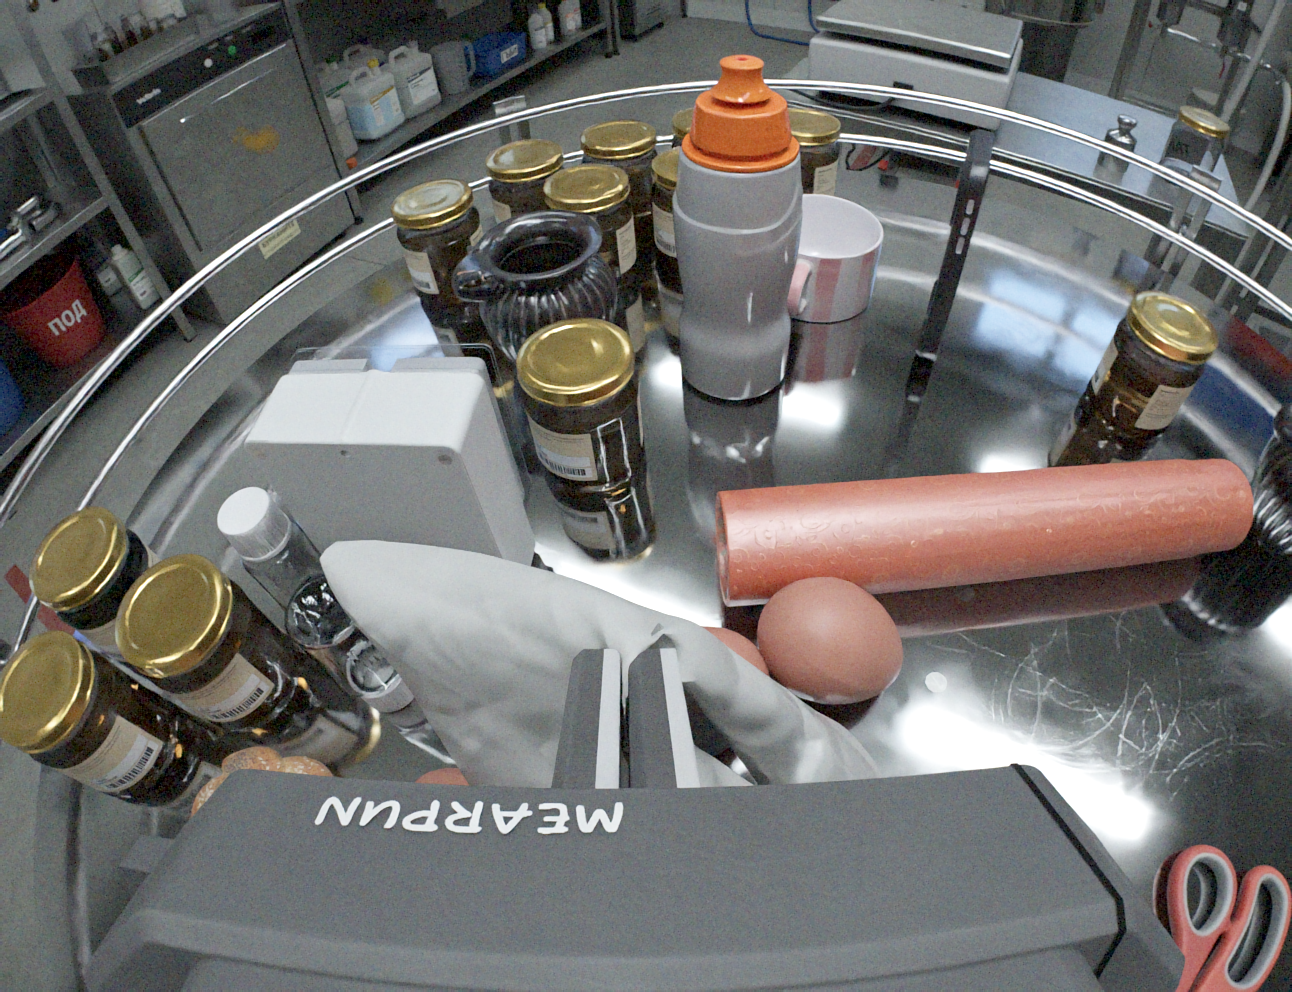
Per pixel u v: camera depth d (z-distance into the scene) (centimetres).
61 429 38.4
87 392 40.1
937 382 46.9
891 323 50.9
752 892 5.7
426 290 54.1
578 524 41.6
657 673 12.2
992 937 5.0
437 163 255.2
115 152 149.7
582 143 54.2
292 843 6.0
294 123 183.1
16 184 158.7
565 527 41.5
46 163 163.6
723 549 39.0
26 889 100.4
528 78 308.1
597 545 40.6
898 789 6.9
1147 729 31.2
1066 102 79.2
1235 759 29.4
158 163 151.7
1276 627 33.5
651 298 54.1
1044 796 6.5
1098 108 78.5
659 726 10.3
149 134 144.8
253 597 39.8
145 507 44.8
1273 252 118.8
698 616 37.5
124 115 137.3
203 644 28.6
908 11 72.1
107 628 32.9
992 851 5.9
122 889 29.0
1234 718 30.7
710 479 43.0
